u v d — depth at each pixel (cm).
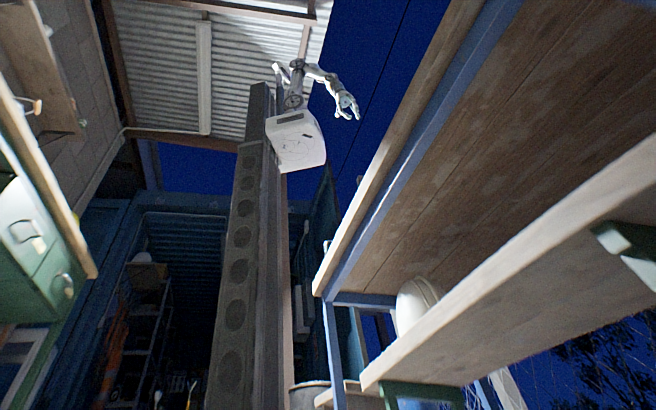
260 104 125.1
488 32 55.2
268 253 82.1
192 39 251.6
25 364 186.1
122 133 301.5
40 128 184.8
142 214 409.3
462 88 63.0
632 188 38.9
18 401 126.0
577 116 73.2
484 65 64.5
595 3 56.4
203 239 463.9
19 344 206.8
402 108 75.4
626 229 41.4
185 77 276.9
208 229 450.3
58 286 135.6
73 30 206.5
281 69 171.5
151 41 255.7
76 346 278.8
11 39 149.2
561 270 51.4
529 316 63.5
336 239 115.3
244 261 75.2
